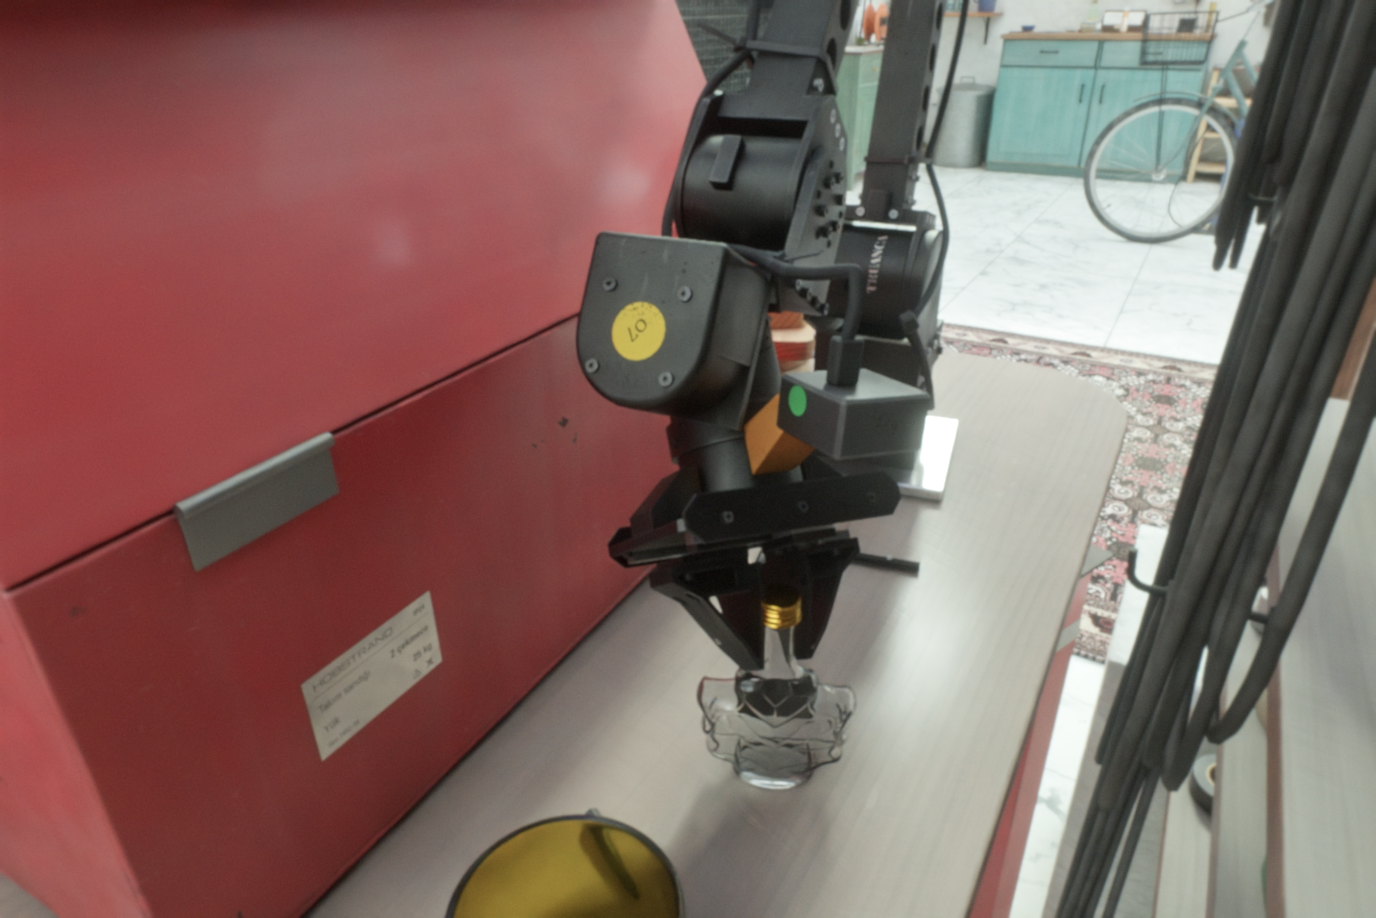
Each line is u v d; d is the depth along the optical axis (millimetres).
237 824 330
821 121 405
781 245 412
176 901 313
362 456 346
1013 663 513
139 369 281
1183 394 2639
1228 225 367
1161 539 1032
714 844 405
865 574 595
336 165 355
